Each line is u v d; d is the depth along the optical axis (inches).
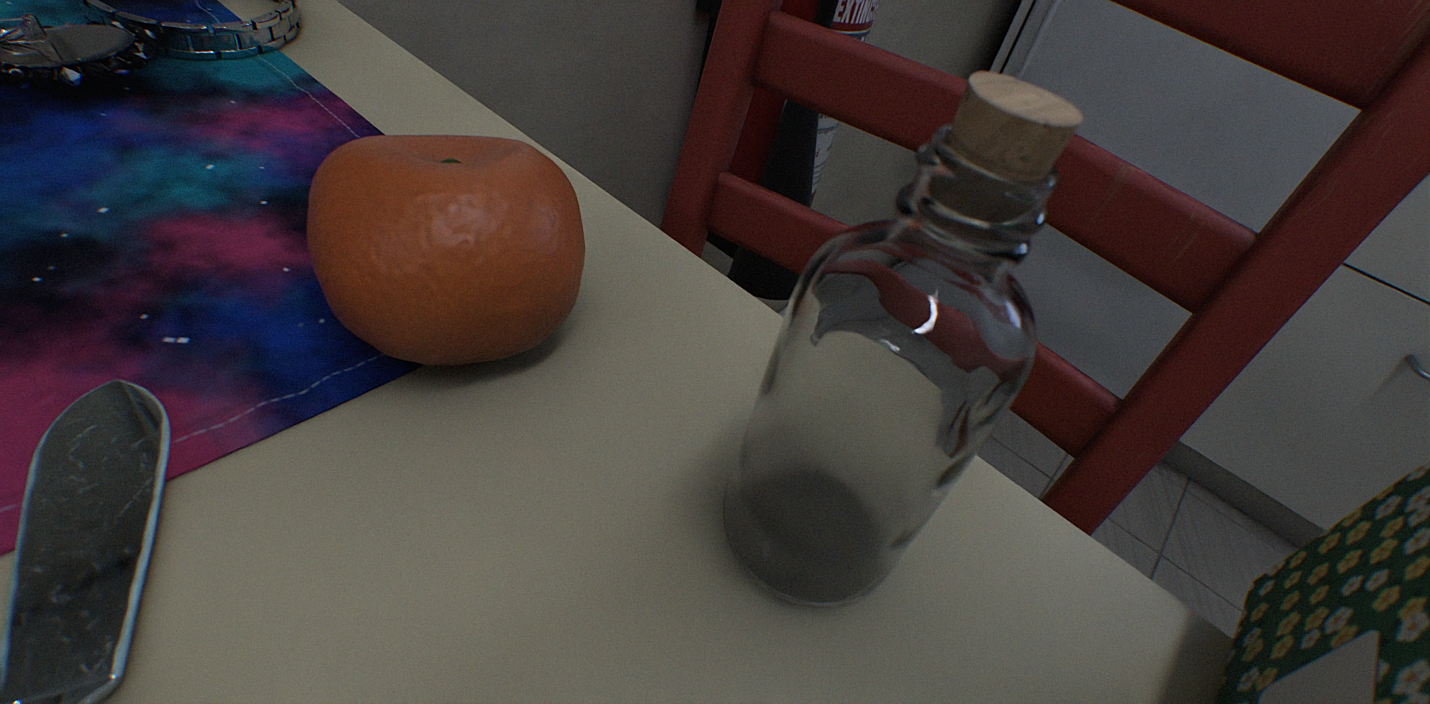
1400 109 11.66
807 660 5.26
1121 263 15.58
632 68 24.48
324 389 6.07
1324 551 5.88
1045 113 3.37
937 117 16.93
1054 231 49.08
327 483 5.47
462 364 6.28
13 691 4.02
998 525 6.64
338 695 4.42
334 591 4.88
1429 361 39.02
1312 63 12.63
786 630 5.40
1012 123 3.32
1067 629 5.95
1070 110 3.50
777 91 18.68
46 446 5.09
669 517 5.92
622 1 22.40
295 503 5.29
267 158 8.33
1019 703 5.37
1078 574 6.41
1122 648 5.93
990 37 49.44
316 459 5.60
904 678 5.32
